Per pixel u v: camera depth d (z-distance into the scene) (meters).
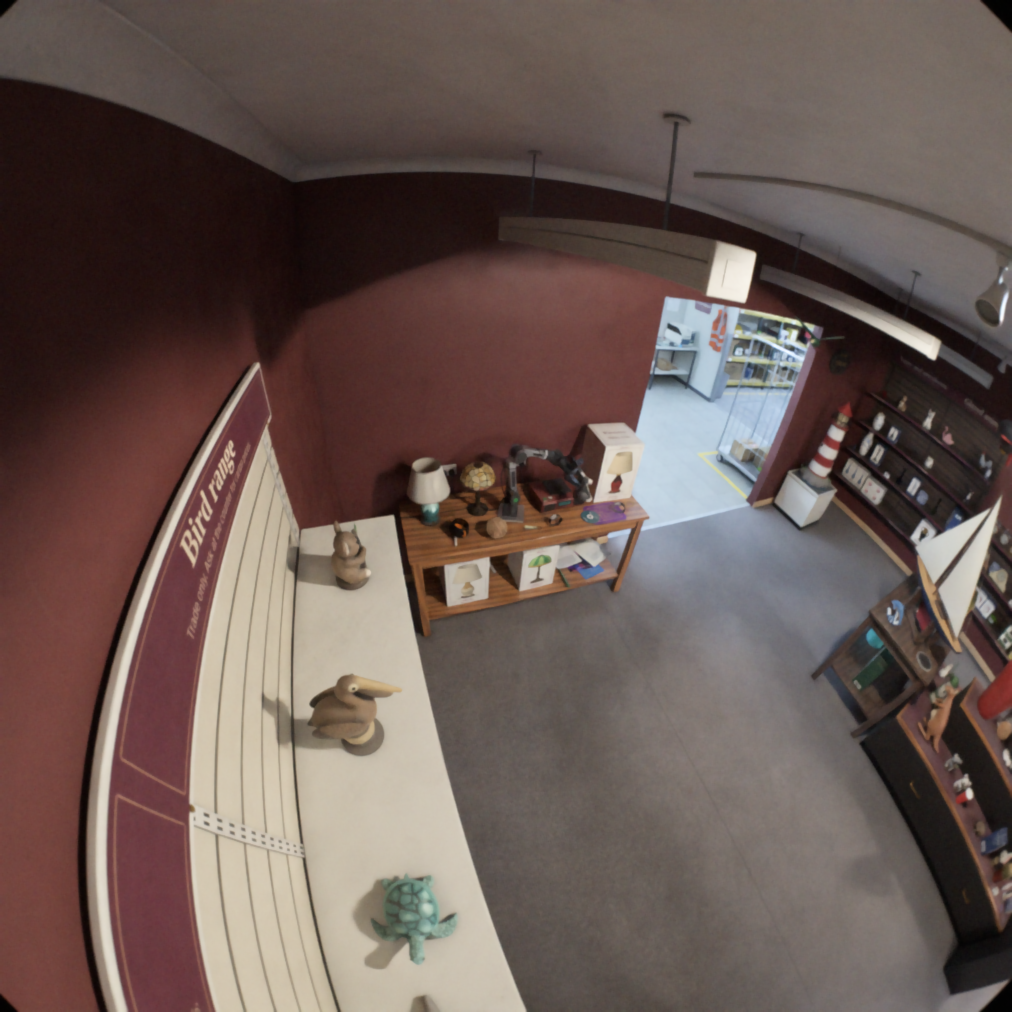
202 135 0.406
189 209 0.445
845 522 3.731
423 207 1.511
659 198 1.711
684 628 2.690
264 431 0.855
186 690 0.350
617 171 1.400
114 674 0.241
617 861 1.514
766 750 1.919
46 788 0.119
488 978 0.365
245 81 0.333
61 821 0.116
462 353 2.028
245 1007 0.143
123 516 0.329
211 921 0.206
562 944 1.175
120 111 0.179
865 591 2.906
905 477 3.008
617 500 2.577
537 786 1.859
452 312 1.875
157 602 0.337
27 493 0.181
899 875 0.964
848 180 0.522
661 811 1.713
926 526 2.659
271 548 0.862
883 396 3.047
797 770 1.774
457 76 0.475
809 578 3.060
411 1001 0.317
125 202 0.267
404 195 1.451
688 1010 0.766
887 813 1.350
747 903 1.202
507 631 2.657
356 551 0.960
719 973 0.907
